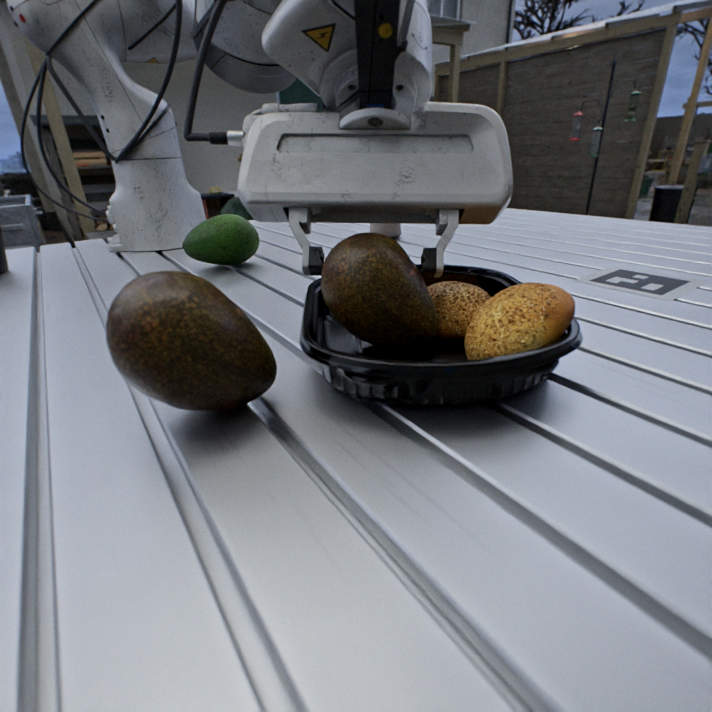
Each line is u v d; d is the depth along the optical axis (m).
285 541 0.170
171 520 0.182
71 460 0.221
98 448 0.229
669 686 0.120
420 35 0.308
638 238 0.665
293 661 0.129
